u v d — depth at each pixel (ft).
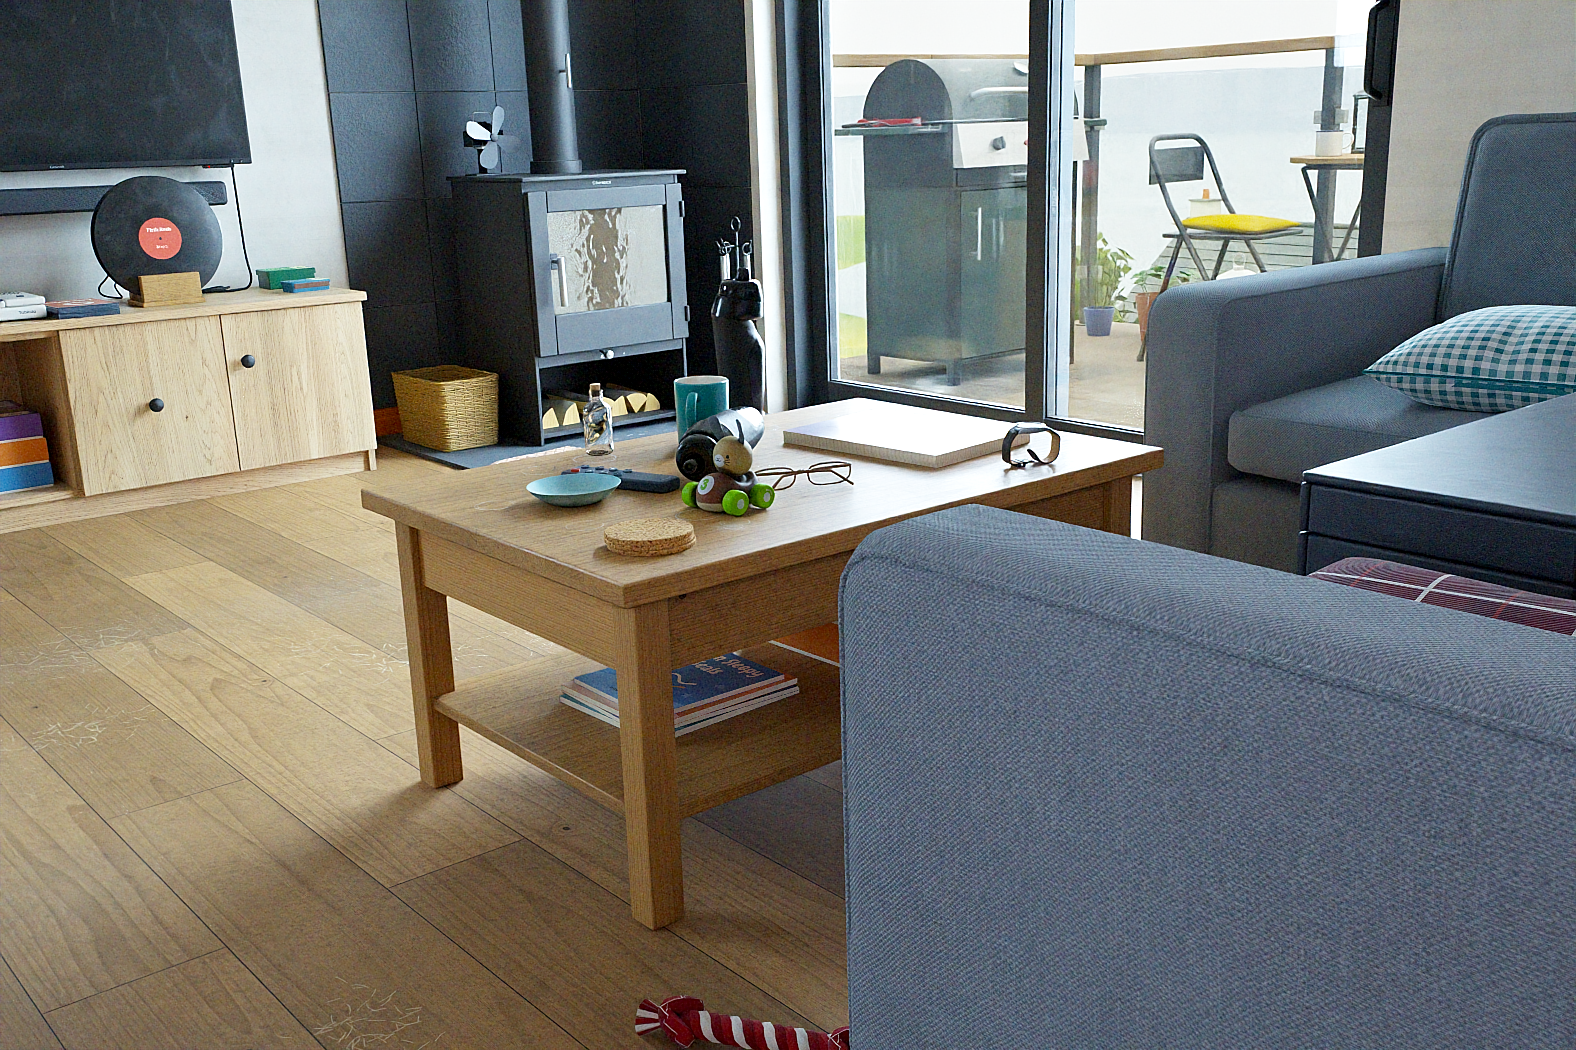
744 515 5.983
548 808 6.664
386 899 5.924
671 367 15.192
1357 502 4.319
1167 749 2.823
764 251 15.126
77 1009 5.263
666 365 15.252
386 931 5.688
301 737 7.554
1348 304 8.385
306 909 5.872
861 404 8.254
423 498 6.437
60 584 10.334
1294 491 7.727
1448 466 4.435
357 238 14.424
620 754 6.110
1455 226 8.851
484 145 14.346
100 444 11.979
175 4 12.857
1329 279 8.357
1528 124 8.559
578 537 5.739
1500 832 2.363
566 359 14.157
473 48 14.836
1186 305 7.836
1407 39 9.756
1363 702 2.546
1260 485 7.872
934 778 3.346
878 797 3.518
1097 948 3.074
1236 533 7.907
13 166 12.302
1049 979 3.202
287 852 6.345
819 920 5.655
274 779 7.071
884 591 3.392
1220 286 7.913
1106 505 6.946
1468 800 2.395
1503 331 7.085
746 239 15.199
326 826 6.570
